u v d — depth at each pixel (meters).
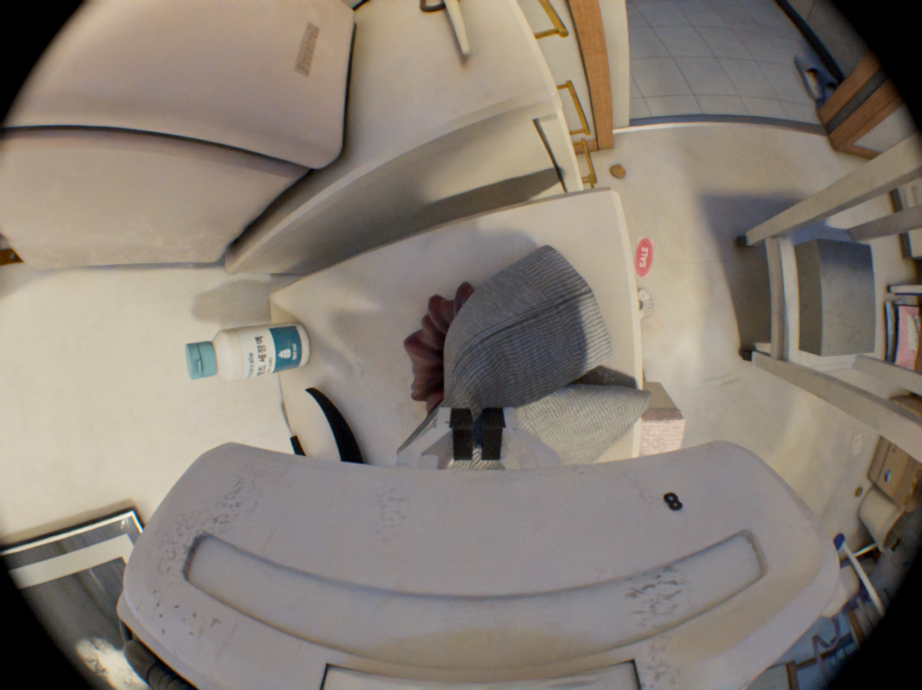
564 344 0.129
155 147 0.063
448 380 0.154
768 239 0.386
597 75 0.388
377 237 0.290
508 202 0.235
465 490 0.067
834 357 0.285
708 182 0.565
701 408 0.665
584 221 0.148
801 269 0.318
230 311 0.315
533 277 0.140
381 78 0.132
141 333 0.199
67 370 0.103
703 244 0.614
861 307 0.182
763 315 0.535
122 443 0.159
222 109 0.069
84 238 0.075
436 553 0.050
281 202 0.193
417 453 0.092
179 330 0.247
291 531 0.051
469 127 0.118
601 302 0.150
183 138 0.073
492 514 0.060
